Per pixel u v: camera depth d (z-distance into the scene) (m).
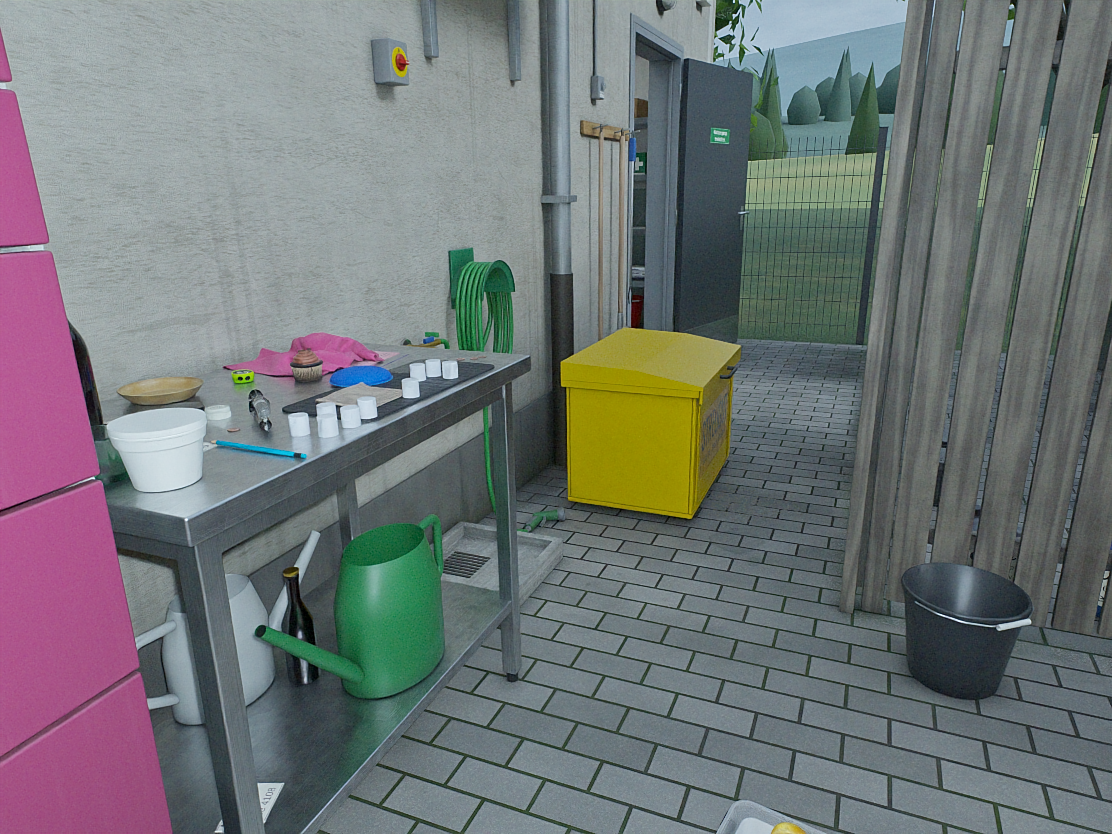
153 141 1.528
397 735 1.489
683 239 5.342
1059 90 1.776
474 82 2.642
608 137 3.874
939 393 2.053
